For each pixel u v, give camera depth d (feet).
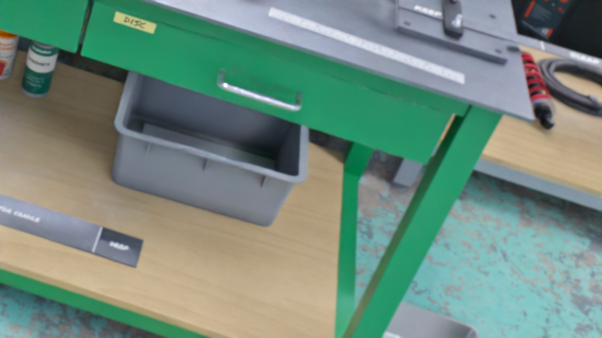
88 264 6.661
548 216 9.268
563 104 9.618
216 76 5.505
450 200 5.569
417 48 5.388
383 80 5.283
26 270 6.513
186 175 7.135
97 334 7.042
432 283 8.219
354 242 7.508
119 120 7.037
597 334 8.219
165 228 7.082
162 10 5.325
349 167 8.107
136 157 7.111
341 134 5.541
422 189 5.653
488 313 8.105
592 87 9.992
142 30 5.446
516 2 11.669
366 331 6.183
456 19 5.482
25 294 7.173
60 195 7.103
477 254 8.627
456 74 5.260
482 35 5.581
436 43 5.471
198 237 7.087
